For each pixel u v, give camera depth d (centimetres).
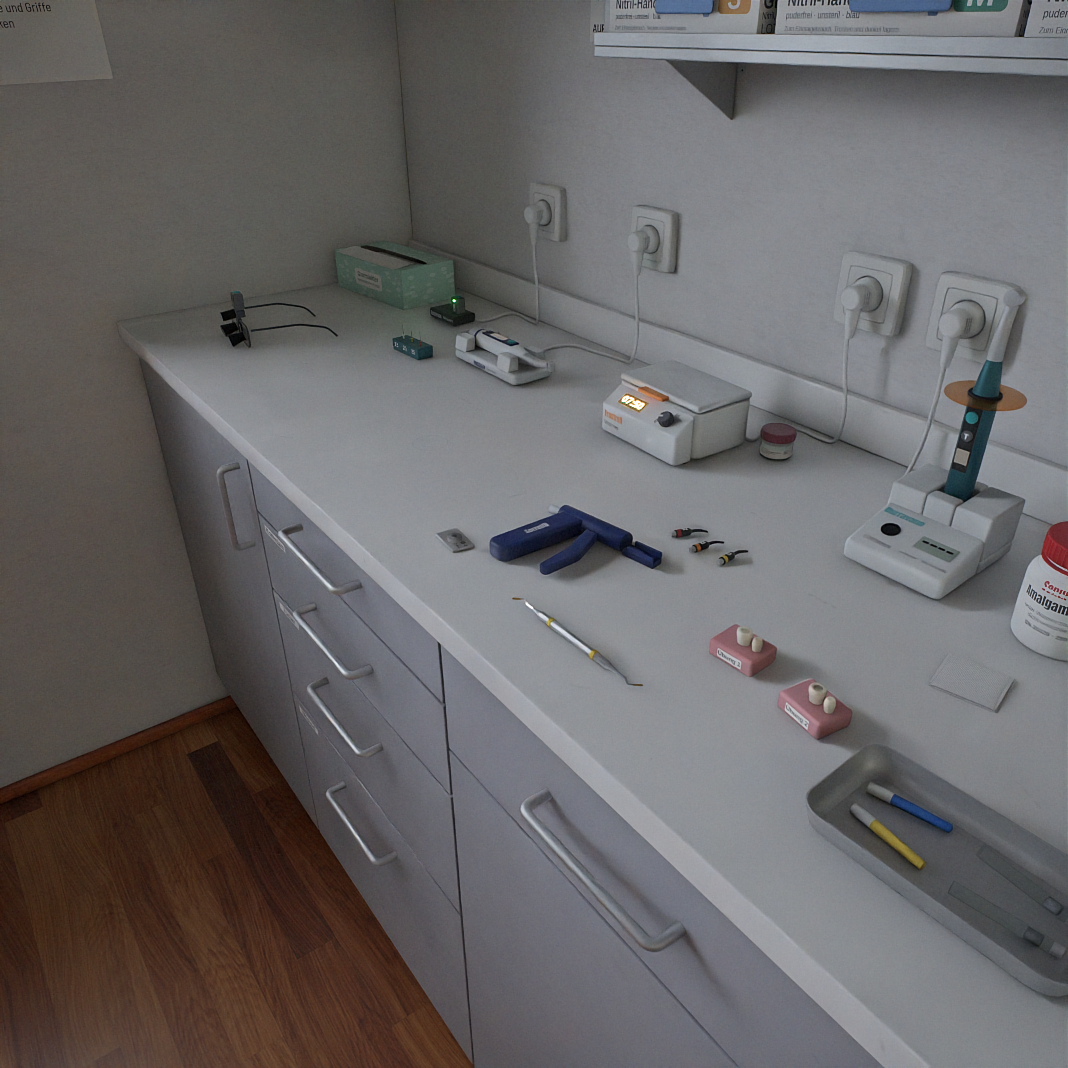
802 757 62.4
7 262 141.2
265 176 159.2
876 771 60.4
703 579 82.1
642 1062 76.5
